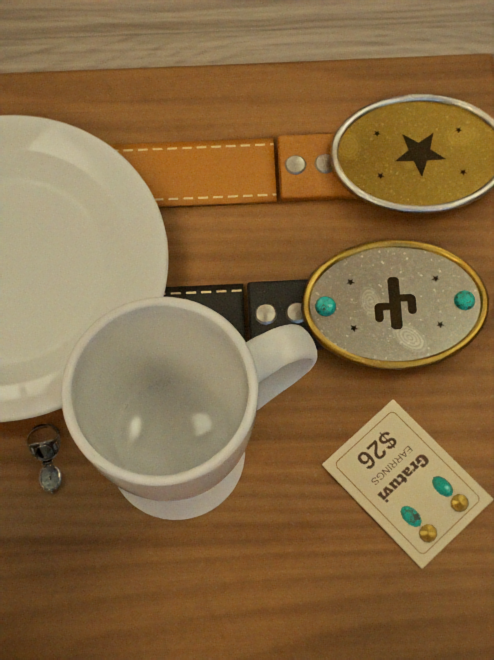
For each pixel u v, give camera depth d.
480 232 0.653
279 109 0.678
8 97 0.682
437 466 0.608
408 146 0.653
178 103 0.680
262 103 0.680
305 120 0.676
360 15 1.746
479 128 0.657
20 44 1.734
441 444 0.615
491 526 0.601
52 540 0.600
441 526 0.598
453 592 0.590
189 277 0.645
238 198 0.657
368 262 0.632
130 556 0.597
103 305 0.628
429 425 0.618
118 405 0.577
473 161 0.651
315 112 0.678
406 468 0.608
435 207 0.639
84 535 0.601
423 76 0.685
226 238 0.653
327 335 0.619
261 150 0.667
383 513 0.601
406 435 0.614
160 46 1.731
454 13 1.746
